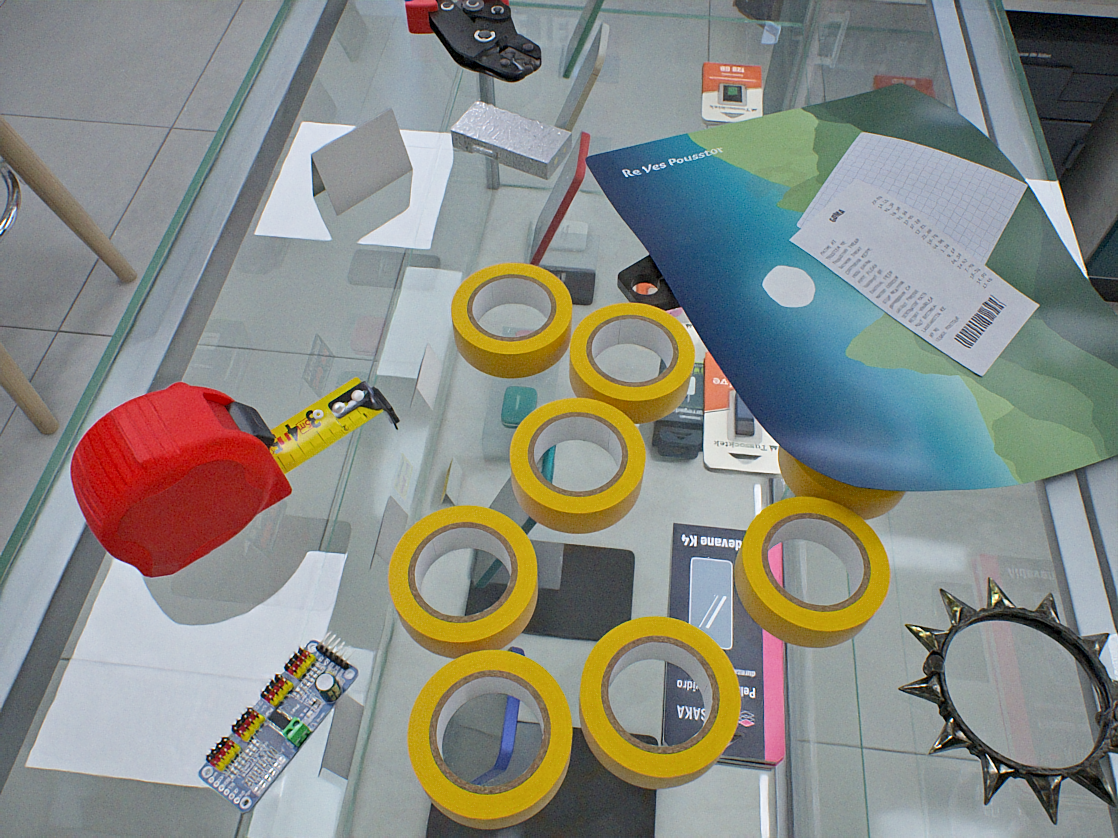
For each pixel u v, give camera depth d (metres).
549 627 1.082
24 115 2.029
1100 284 1.710
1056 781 0.319
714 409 0.849
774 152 0.517
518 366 0.423
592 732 0.318
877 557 0.358
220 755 0.319
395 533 0.767
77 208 1.567
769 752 0.661
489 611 0.343
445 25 0.572
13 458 1.510
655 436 1.221
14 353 1.638
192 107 2.053
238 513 0.368
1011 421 0.417
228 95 2.080
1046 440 0.412
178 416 0.338
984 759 0.326
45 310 1.698
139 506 0.329
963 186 0.485
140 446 0.327
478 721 0.602
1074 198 1.685
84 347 1.648
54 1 2.291
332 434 0.395
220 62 2.152
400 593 0.347
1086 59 1.364
